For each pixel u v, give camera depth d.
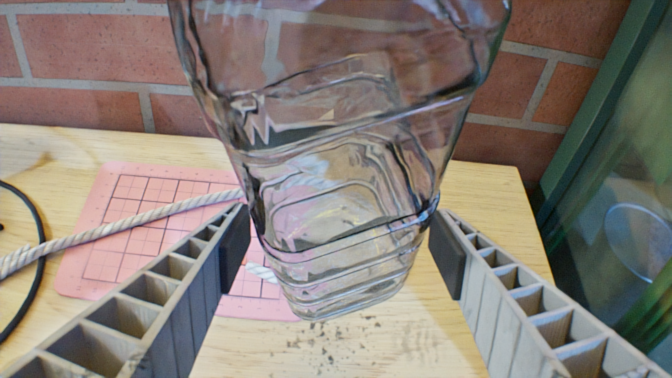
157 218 0.356
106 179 0.379
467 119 0.421
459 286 0.104
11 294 0.299
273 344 0.305
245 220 0.125
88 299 0.306
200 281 0.088
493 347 0.082
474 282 0.096
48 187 0.370
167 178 0.388
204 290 0.091
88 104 0.411
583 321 0.071
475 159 0.456
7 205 0.351
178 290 0.078
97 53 0.373
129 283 0.079
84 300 0.307
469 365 0.307
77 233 0.332
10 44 0.361
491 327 0.084
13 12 0.340
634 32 0.323
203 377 0.283
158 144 0.418
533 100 0.403
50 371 0.055
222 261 0.104
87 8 0.343
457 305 0.339
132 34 0.361
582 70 0.378
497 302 0.082
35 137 0.407
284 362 0.297
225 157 0.416
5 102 0.407
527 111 0.412
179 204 0.361
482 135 0.434
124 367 0.055
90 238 0.333
